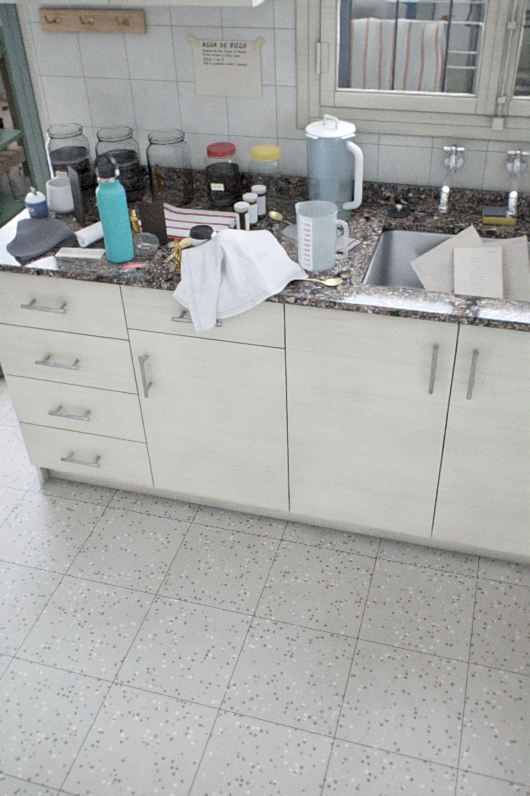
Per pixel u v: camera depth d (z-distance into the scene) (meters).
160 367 2.214
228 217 2.275
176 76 2.288
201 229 1.993
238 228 2.173
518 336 1.838
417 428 2.085
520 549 2.240
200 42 2.207
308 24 2.091
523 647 2.125
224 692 2.055
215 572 2.375
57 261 2.116
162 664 2.129
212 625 2.223
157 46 2.251
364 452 2.188
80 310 2.171
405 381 2.005
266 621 2.227
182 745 1.944
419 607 2.244
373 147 2.250
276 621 2.225
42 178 2.618
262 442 2.275
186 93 2.311
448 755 1.896
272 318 2.005
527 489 2.102
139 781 1.876
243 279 1.948
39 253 2.138
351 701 2.020
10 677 2.115
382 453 2.171
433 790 1.831
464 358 1.915
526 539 2.210
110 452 2.489
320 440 2.207
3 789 1.873
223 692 2.055
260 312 2.005
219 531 2.507
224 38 2.185
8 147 4.848
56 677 2.110
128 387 2.296
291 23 2.111
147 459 2.459
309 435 2.208
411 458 2.152
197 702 2.035
